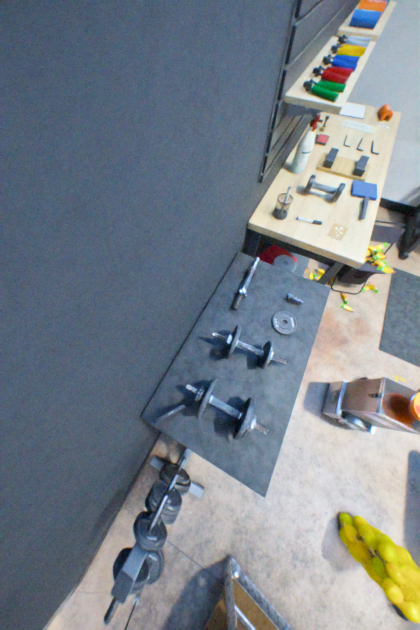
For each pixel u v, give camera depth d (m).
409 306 1.828
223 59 0.350
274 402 0.811
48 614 0.828
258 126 0.626
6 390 0.250
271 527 1.212
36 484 0.385
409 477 1.310
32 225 0.200
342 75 0.718
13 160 0.169
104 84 0.205
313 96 0.660
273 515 1.234
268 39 0.457
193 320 0.915
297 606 1.079
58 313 0.270
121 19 0.194
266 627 0.946
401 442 1.391
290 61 0.584
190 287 0.692
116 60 0.205
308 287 1.040
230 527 1.212
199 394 0.730
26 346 0.249
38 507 0.425
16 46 0.145
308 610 1.073
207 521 1.224
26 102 0.161
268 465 0.724
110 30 0.190
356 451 1.371
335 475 1.316
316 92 0.652
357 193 1.113
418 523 1.216
